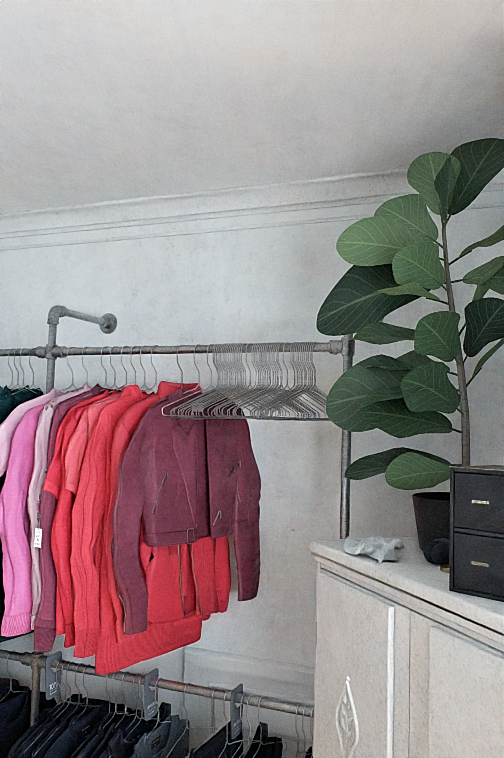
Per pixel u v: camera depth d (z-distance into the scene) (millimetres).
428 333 1584
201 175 2312
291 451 2371
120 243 2689
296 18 1411
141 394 2152
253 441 2426
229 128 1940
